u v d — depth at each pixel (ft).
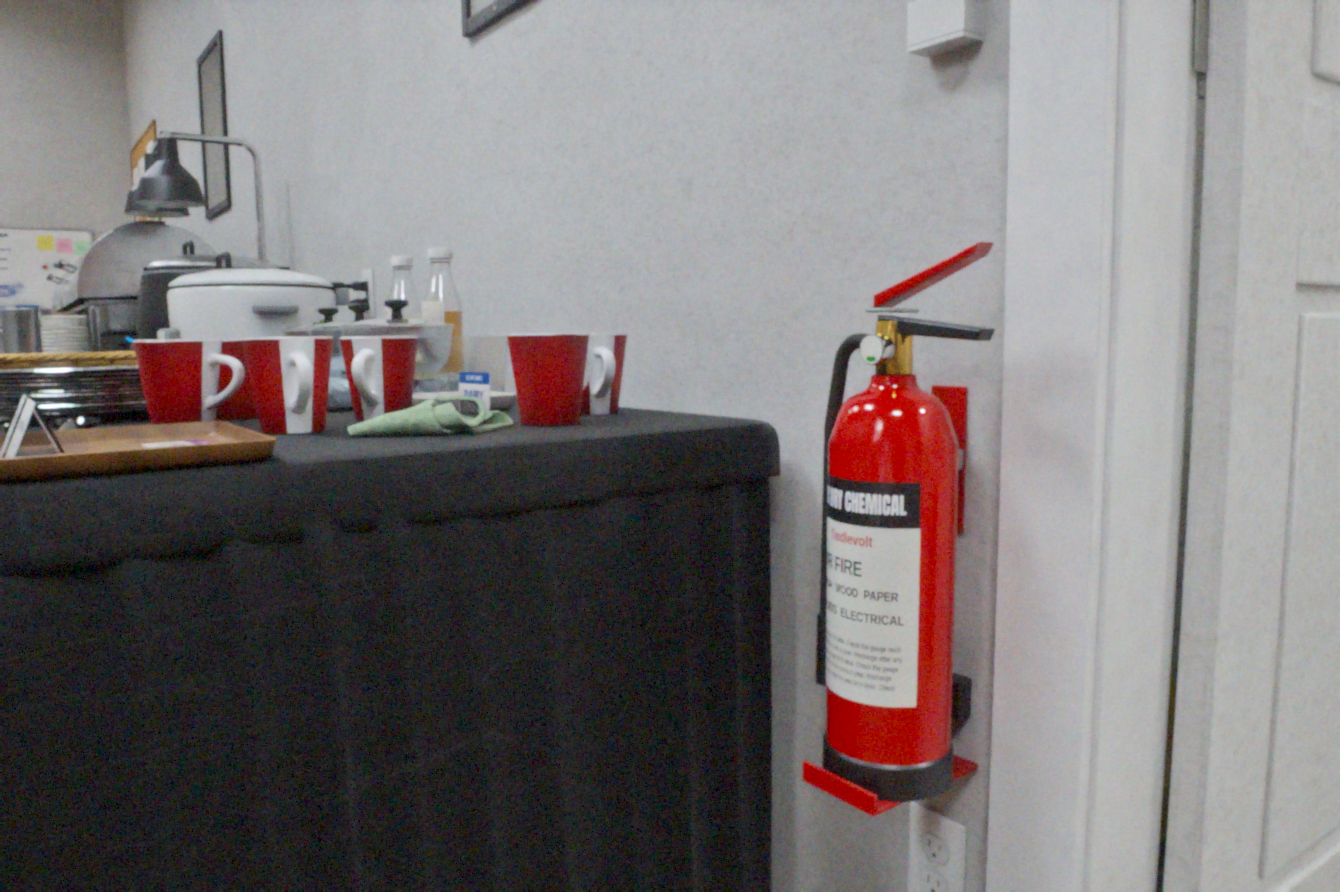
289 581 2.473
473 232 5.643
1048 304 2.600
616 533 3.049
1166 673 2.850
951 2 2.718
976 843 3.014
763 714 3.517
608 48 4.337
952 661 2.819
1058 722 2.676
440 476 2.692
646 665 3.179
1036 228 2.609
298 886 2.523
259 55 9.315
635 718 3.154
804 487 3.528
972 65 2.796
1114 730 2.690
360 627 2.588
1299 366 2.923
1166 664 2.845
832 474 2.793
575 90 4.595
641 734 3.179
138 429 2.924
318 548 2.475
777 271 3.551
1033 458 2.677
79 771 2.207
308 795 2.538
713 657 3.356
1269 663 2.958
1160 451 2.702
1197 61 2.606
